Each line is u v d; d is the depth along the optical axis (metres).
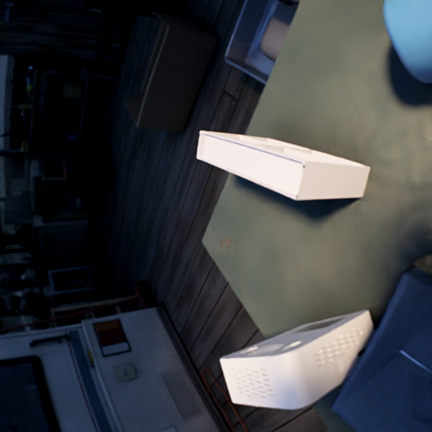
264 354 0.156
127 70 2.735
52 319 2.071
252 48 1.133
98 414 1.545
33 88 2.527
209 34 1.520
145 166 2.406
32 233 3.409
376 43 0.167
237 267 0.303
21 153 3.402
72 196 3.468
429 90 0.144
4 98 5.331
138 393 1.690
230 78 1.474
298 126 0.230
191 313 1.933
